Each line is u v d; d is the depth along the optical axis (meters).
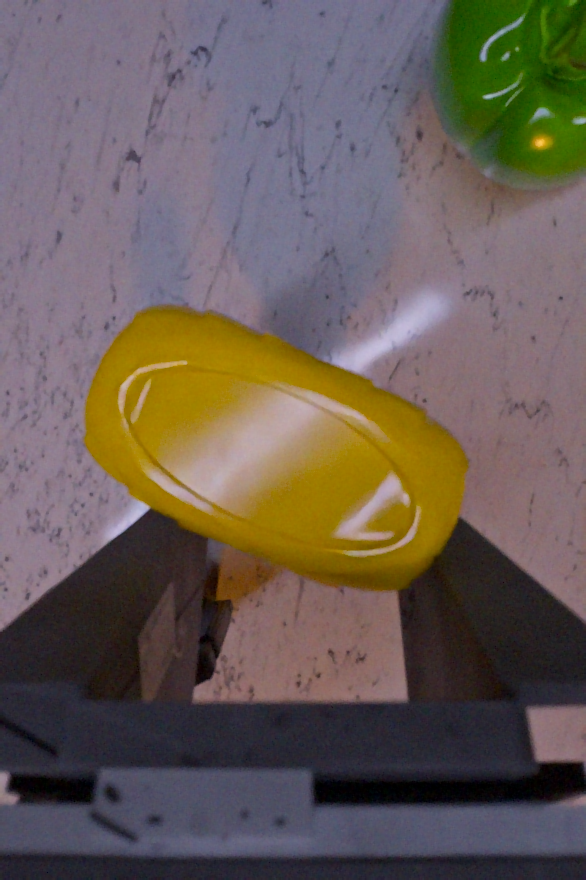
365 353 0.267
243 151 0.257
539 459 0.271
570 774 0.084
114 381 0.107
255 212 0.260
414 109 0.252
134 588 0.099
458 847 0.063
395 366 0.267
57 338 0.271
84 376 0.273
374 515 0.109
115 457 0.110
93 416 0.109
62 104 0.257
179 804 0.061
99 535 0.283
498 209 0.257
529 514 0.275
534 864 0.062
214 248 0.263
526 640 0.082
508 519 0.275
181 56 0.252
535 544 0.276
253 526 0.110
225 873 0.062
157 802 0.062
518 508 0.274
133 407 0.108
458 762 0.063
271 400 0.107
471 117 0.187
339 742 0.065
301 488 0.109
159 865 0.062
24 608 0.290
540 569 0.278
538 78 0.176
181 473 0.110
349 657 0.287
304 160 0.257
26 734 0.070
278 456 0.108
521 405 0.268
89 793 0.077
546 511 0.274
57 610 0.092
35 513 0.283
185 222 0.262
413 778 0.069
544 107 0.172
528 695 0.071
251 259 0.263
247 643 0.288
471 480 0.273
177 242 0.263
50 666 0.077
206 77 0.253
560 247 0.258
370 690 0.289
